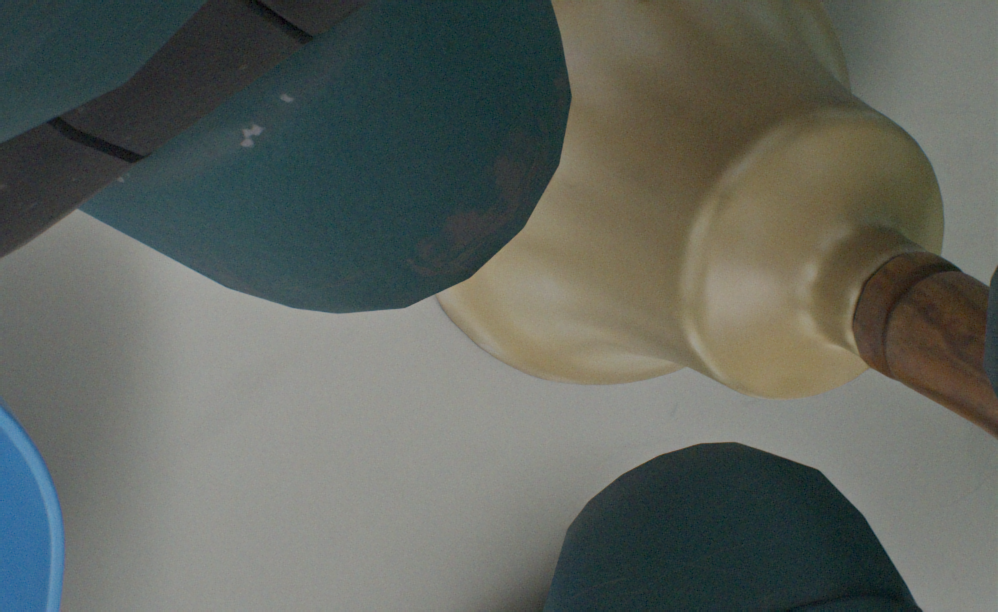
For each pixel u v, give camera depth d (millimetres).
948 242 315
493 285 258
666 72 238
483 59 95
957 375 196
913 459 331
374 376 267
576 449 291
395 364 268
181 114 80
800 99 228
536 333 264
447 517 283
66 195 81
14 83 61
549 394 284
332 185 91
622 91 239
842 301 215
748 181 220
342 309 110
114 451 250
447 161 96
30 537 207
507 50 98
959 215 314
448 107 94
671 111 233
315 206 92
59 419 245
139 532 257
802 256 220
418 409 273
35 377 241
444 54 91
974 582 353
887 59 293
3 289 234
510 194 104
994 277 115
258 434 261
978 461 340
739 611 104
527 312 260
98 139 79
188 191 87
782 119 223
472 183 100
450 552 286
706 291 223
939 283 205
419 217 99
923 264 209
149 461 254
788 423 312
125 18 63
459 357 273
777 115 224
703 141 226
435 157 95
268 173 87
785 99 228
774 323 224
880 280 210
